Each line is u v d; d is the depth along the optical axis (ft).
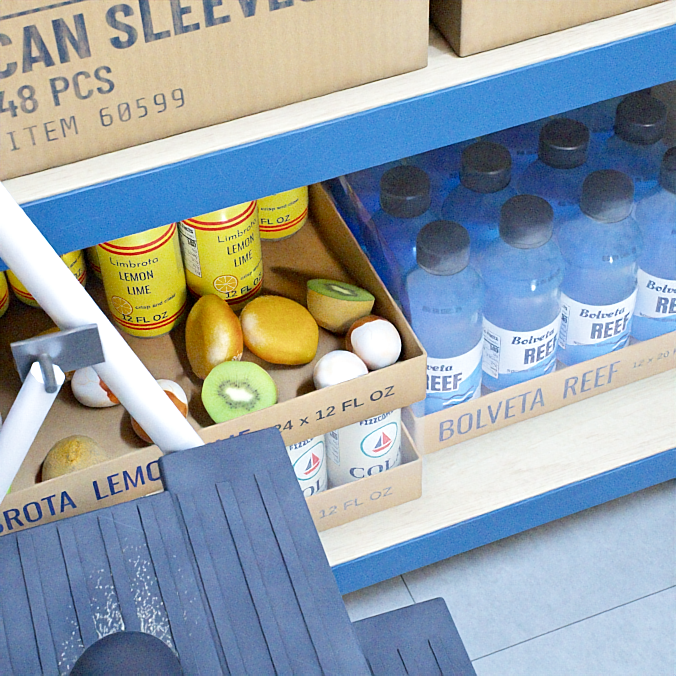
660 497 4.423
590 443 4.156
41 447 3.650
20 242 2.231
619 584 4.216
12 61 2.530
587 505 4.169
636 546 4.304
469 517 3.996
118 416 3.712
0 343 3.900
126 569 2.494
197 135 2.777
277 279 4.034
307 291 3.819
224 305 3.700
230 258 3.764
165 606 2.440
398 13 2.774
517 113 2.974
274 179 2.848
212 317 3.653
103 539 2.539
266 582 2.471
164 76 2.671
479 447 4.158
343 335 3.880
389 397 3.664
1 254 2.250
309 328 3.778
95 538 2.545
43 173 2.714
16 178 2.707
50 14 2.495
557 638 4.101
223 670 2.360
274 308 3.781
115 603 2.453
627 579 4.227
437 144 2.949
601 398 4.269
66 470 3.470
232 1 2.614
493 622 4.142
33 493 3.381
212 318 3.652
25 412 2.389
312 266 4.065
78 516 2.579
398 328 3.752
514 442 4.167
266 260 4.087
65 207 2.701
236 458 2.656
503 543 4.325
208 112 2.765
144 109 2.705
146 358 3.846
